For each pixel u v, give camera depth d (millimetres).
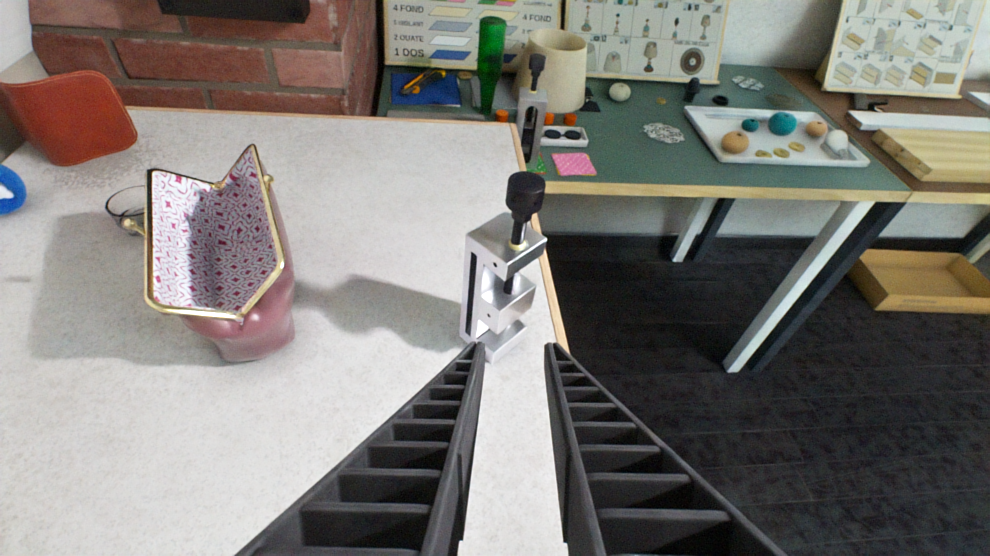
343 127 770
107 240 552
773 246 2081
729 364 1593
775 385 1591
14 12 636
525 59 1101
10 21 634
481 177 711
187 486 379
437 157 736
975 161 1099
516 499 397
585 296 1788
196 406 425
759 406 1529
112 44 705
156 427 409
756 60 1487
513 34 1227
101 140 644
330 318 506
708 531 80
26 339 455
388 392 453
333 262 563
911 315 1888
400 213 636
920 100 1408
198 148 692
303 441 413
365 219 621
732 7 1368
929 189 1055
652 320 1738
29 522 352
